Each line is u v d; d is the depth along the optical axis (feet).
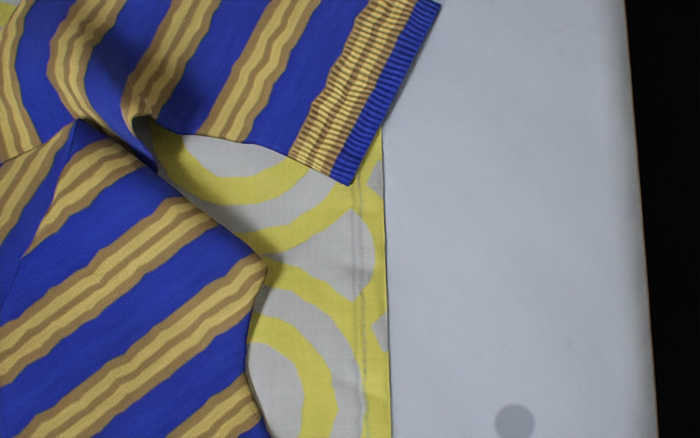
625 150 1.864
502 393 1.780
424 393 1.781
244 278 1.789
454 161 1.855
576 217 1.834
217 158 1.858
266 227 1.834
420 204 1.841
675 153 3.558
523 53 1.890
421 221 1.836
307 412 1.775
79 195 1.777
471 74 1.884
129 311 1.787
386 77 1.874
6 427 1.759
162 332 1.788
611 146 1.860
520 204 1.839
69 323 1.783
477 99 1.875
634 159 1.872
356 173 1.850
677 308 3.585
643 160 3.969
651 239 3.890
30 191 1.835
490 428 1.769
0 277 1.807
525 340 1.796
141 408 1.770
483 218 1.835
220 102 1.868
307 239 1.829
